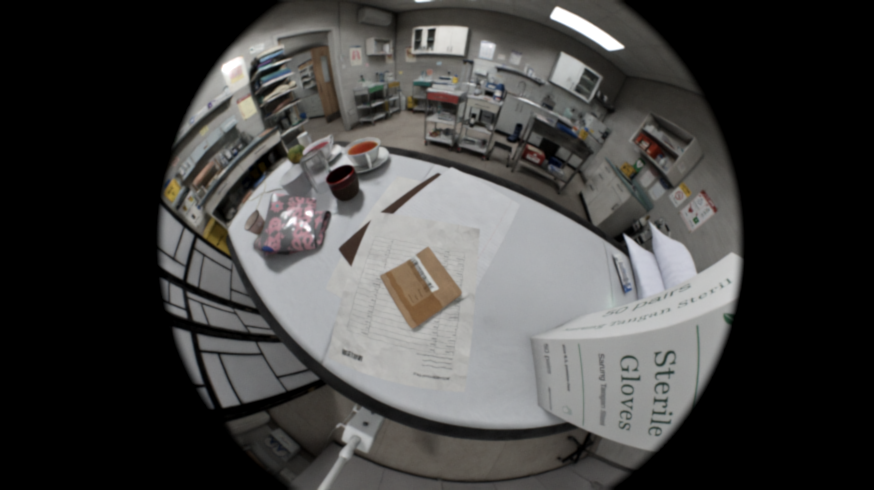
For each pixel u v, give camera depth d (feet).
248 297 1.636
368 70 5.556
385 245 0.831
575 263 0.956
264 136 2.122
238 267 0.521
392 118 8.715
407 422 0.413
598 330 0.347
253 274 0.542
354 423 0.636
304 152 0.982
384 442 1.395
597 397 0.202
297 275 0.645
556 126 4.226
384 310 0.662
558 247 1.005
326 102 7.026
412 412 0.433
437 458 1.304
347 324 0.593
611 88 3.438
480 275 0.824
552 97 6.299
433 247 0.862
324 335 0.537
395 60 6.629
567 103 6.173
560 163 5.768
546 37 3.004
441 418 0.431
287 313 0.525
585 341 0.343
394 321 0.645
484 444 1.591
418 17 3.386
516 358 0.614
